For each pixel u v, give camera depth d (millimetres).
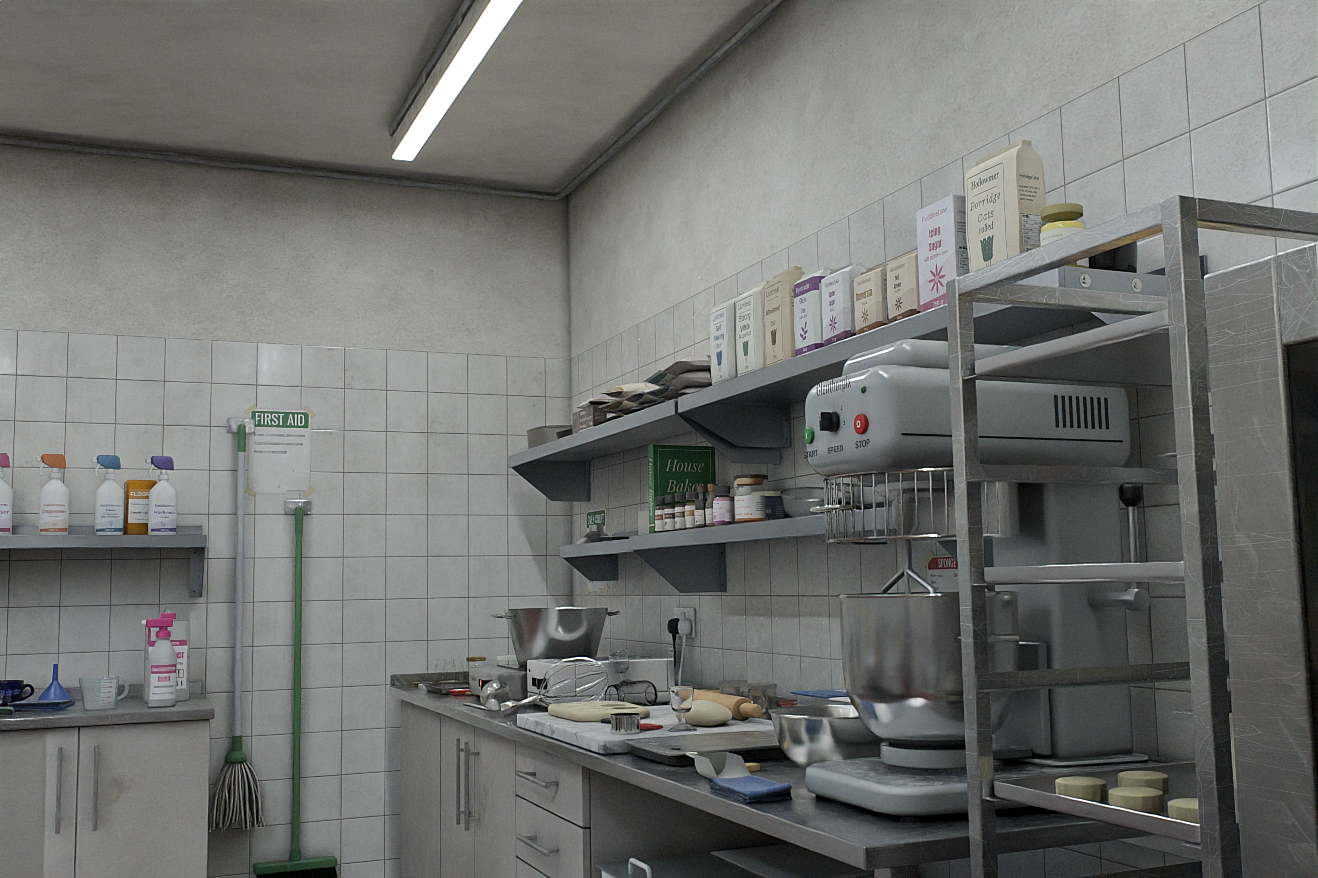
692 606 3832
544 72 3813
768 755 2436
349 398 4594
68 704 3801
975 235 2134
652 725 2722
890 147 2899
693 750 2374
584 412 3905
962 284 1631
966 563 1609
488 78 3850
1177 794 1544
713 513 3112
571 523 4869
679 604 3920
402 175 4740
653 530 3540
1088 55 2308
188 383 4388
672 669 3591
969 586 1603
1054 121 2388
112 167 4366
